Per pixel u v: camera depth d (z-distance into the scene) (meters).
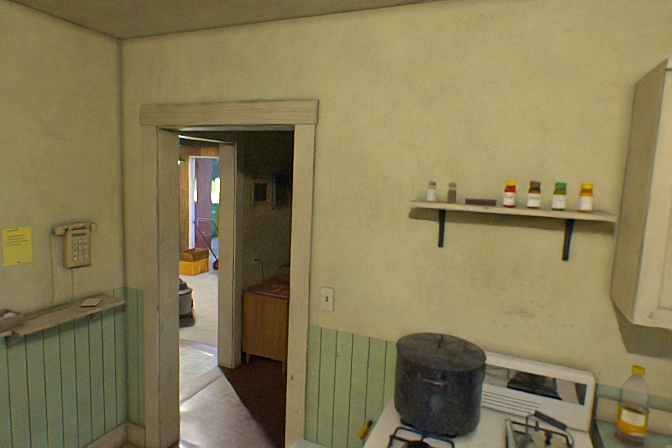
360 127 1.879
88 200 2.321
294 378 2.124
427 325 1.838
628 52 1.458
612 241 1.529
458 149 1.718
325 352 2.058
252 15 1.941
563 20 1.527
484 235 1.708
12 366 2.026
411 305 1.859
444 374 1.421
